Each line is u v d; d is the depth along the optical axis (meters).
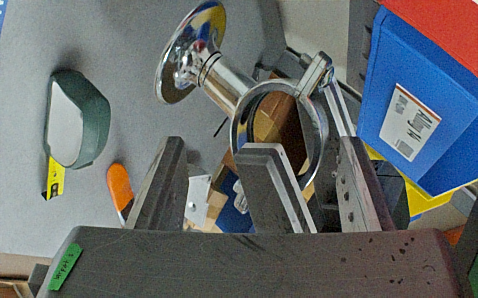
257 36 0.708
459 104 0.139
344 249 0.080
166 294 0.074
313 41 0.768
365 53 0.609
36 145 0.371
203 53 0.170
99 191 0.510
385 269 0.075
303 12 0.696
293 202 0.145
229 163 0.944
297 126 1.154
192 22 0.160
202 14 0.163
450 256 0.076
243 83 0.165
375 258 0.077
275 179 0.141
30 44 0.310
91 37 0.374
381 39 0.150
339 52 0.723
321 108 0.160
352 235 0.082
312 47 0.796
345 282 0.073
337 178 0.150
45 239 0.448
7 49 0.289
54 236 0.462
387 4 0.128
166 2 0.450
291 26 0.785
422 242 0.079
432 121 0.167
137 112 0.506
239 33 0.644
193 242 0.084
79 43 0.363
